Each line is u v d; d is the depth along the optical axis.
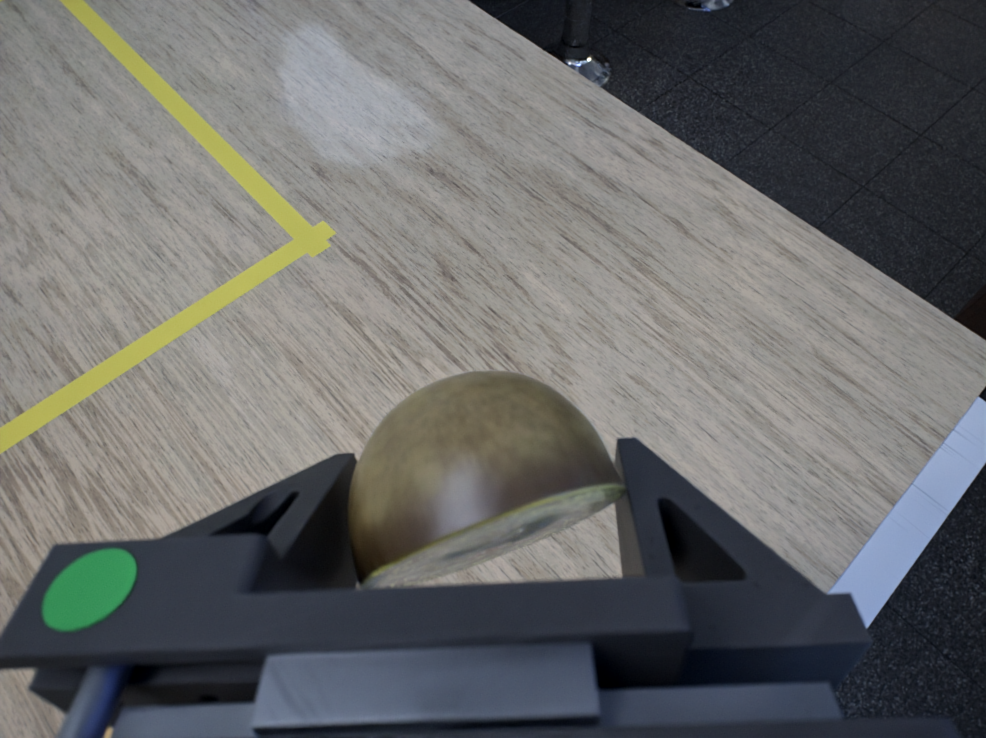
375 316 0.507
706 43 1.956
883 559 0.422
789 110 1.812
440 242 0.544
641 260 0.537
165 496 0.434
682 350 0.495
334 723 0.070
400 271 0.529
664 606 0.074
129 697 0.085
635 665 0.079
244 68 0.652
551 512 0.107
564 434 0.104
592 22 2.001
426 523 0.096
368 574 0.104
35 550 0.415
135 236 0.544
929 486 0.447
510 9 2.028
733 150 1.731
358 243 0.543
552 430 0.103
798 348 0.497
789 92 1.850
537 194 0.572
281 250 0.538
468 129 0.612
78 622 0.078
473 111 0.625
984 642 1.135
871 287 0.526
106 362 0.484
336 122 0.615
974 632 1.142
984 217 1.624
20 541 0.418
